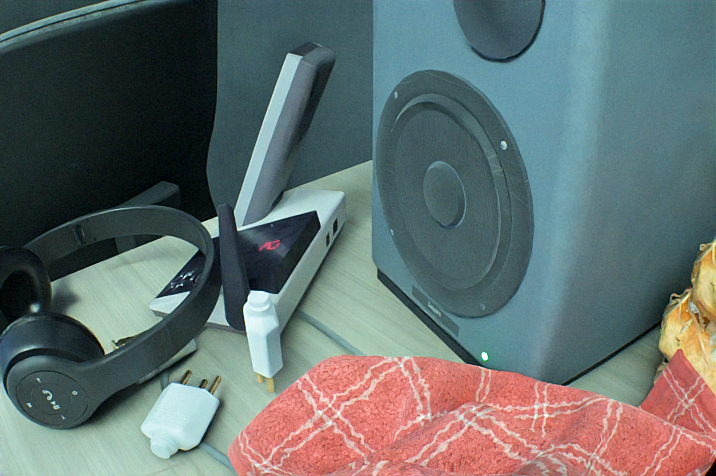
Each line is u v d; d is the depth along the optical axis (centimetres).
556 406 25.2
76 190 53.8
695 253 32.4
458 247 30.3
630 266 27.5
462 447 18.1
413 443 19.1
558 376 28.5
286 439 23.5
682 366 23.9
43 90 45.3
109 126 53.4
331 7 72.8
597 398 24.0
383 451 19.4
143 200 61.7
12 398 24.3
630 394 30.2
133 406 30.0
